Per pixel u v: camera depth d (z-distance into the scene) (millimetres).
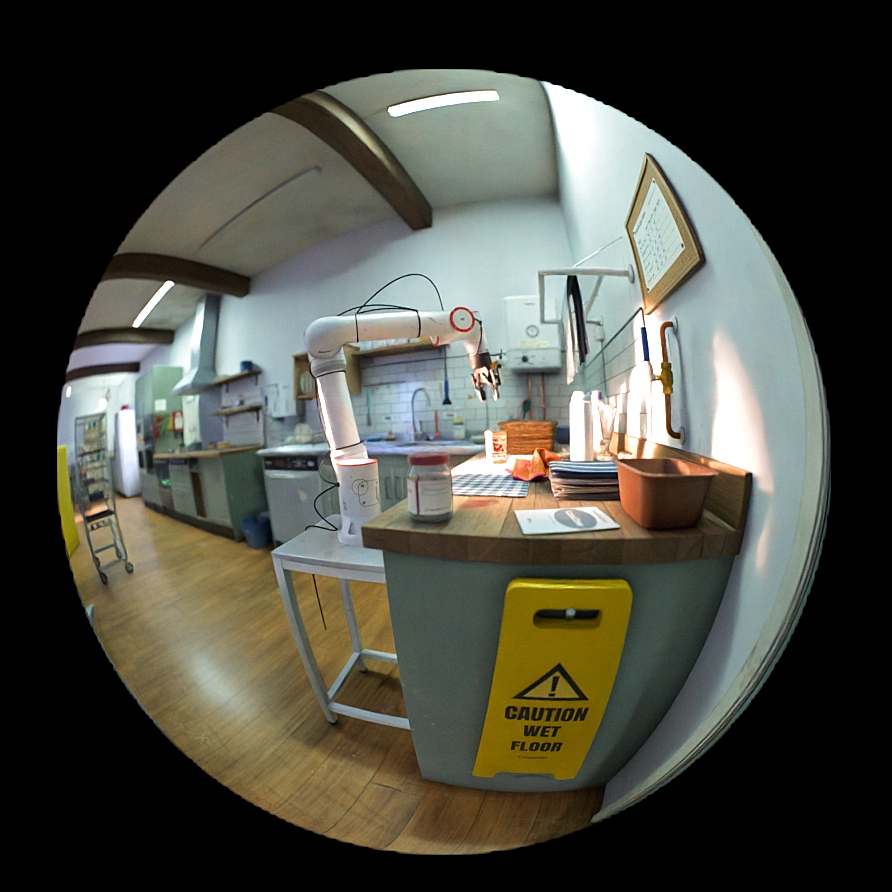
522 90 610
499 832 338
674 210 336
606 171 625
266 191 1455
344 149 1084
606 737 427
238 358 3042
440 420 2412
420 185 1811
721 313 333
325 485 2111
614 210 729
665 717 375
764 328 215
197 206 1187
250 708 811
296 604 778
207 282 2277
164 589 1525
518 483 750
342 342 786
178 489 2917
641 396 853
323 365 863
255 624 1421
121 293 1588
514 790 530
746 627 235
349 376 2410
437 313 849
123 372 3835
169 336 3489
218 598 1609
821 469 104
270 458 2254
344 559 714
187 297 2715
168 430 3356
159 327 3183
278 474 2248
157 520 3041
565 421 2134
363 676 1141
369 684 1093
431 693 528
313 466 2122
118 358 3412
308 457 2125
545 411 2168
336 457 924
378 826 369
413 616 507
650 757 322
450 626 488
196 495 2787
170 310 2832
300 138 967
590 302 1082
